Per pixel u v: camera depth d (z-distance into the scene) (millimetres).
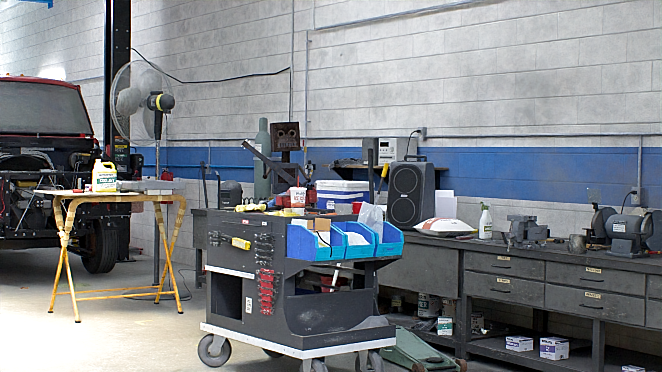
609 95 6437
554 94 6839
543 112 6927
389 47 8411
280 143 8741
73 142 10538
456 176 7702
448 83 7774
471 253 6304
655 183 6140
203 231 9497
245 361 6314
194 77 11563
